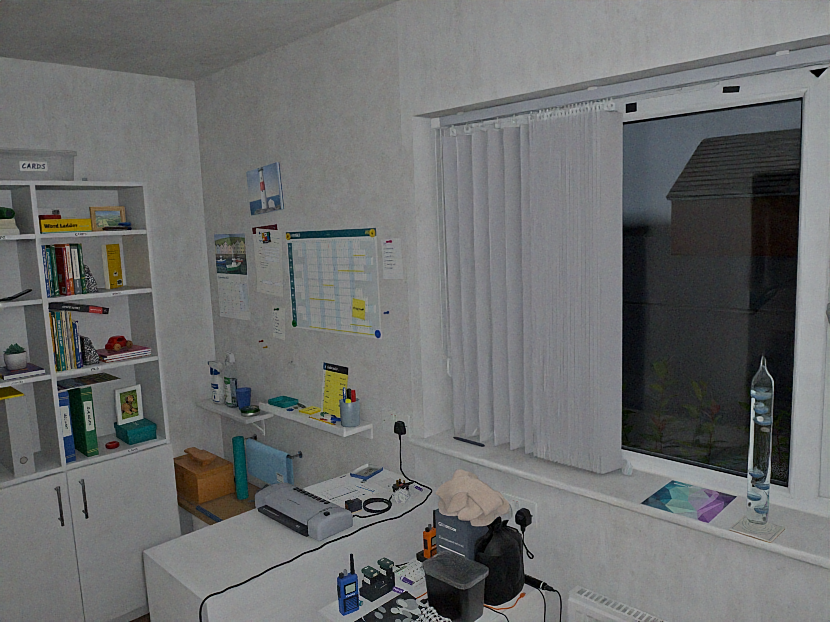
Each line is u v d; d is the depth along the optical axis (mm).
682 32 1542
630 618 1745
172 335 3240
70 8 2113
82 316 2907
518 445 2114
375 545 2032
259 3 2155
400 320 2367
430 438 2346
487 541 1889
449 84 2072
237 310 3188
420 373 2326
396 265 2347
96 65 2847
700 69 1600
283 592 1793
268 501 2080
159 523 2902
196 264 3307
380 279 2418
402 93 2223
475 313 2258
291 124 2697
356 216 2472
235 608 1687
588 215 1859
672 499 1762
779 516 1636
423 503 2164
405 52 2190
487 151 2146
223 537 1963
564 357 1963
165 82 3130
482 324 2201
